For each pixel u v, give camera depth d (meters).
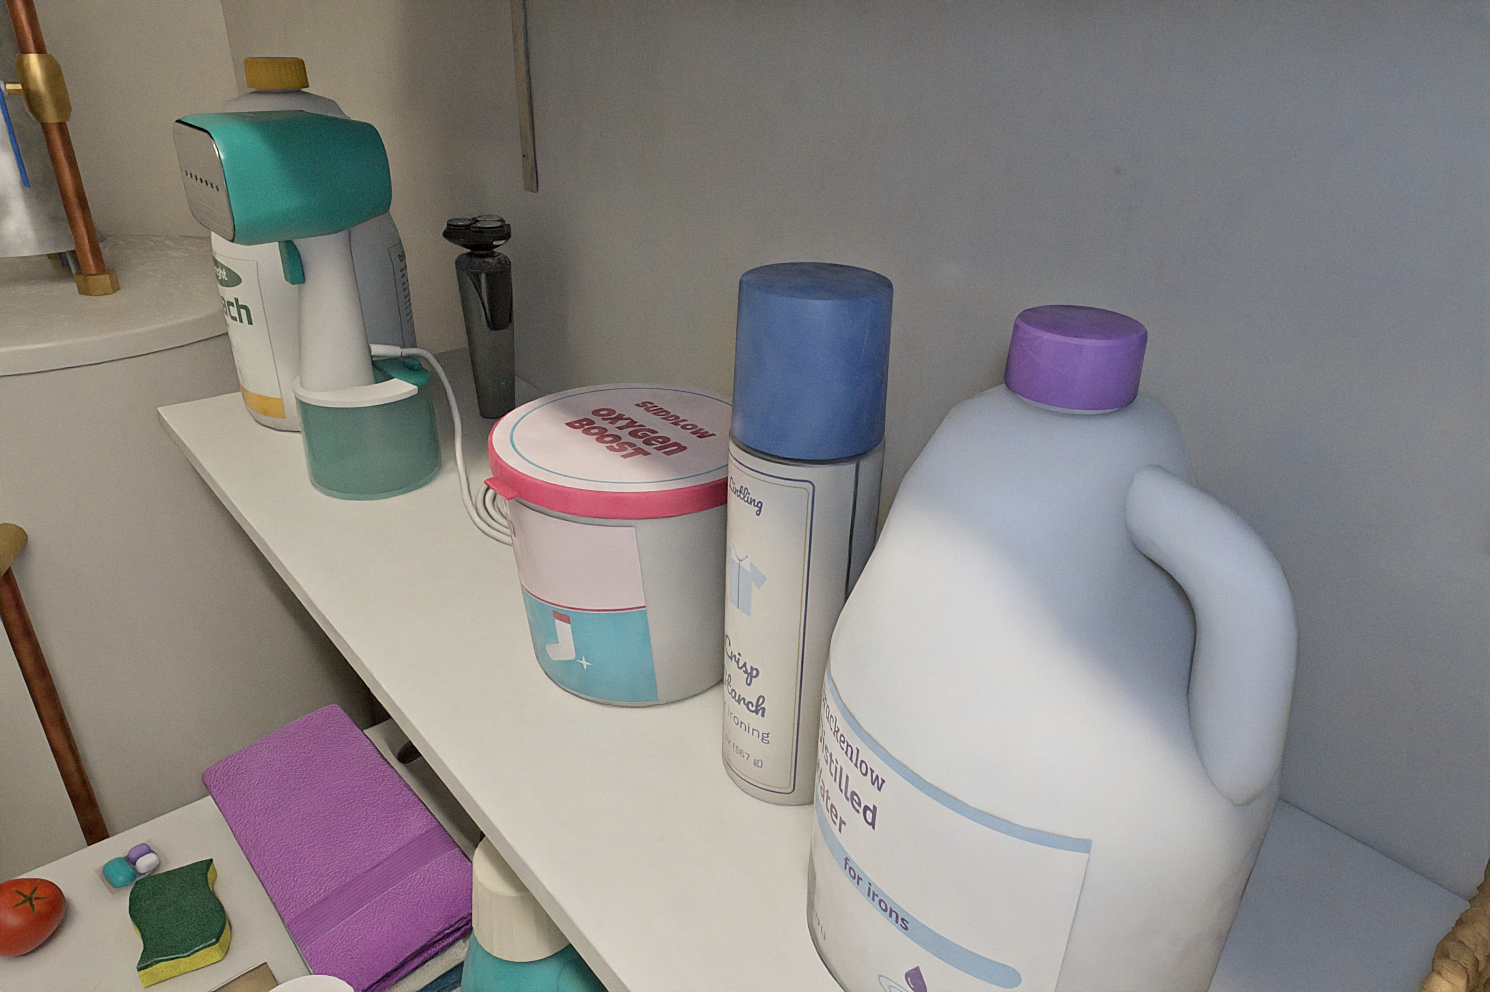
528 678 0.526
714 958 0.373
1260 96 0.386
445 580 0.614
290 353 0.782
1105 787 0.267
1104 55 0.429
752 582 0.398
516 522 0.473
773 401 0.360
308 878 0.836
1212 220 0.413
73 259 1.029
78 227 0.975
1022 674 0.274
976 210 0.502
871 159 0.546
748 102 0.608
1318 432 0.404
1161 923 0.282
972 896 0.286
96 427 0.922
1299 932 0.391
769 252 0.632
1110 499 0.275
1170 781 0.270
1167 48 0.408
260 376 0.795
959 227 0.513
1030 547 0.271
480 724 0.491
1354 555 0.406
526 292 0.903
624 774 0.462
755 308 0.353
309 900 0.817
